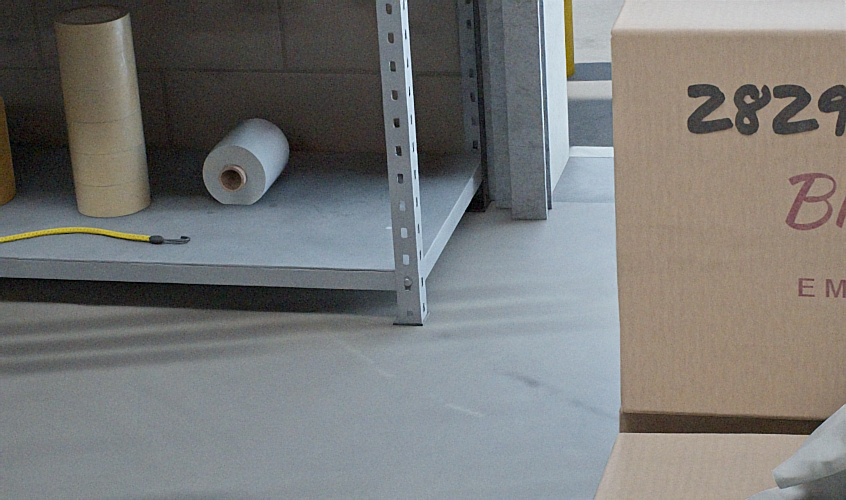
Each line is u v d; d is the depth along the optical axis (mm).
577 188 3245
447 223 2935
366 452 2460
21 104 3336
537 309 2820
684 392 1550
